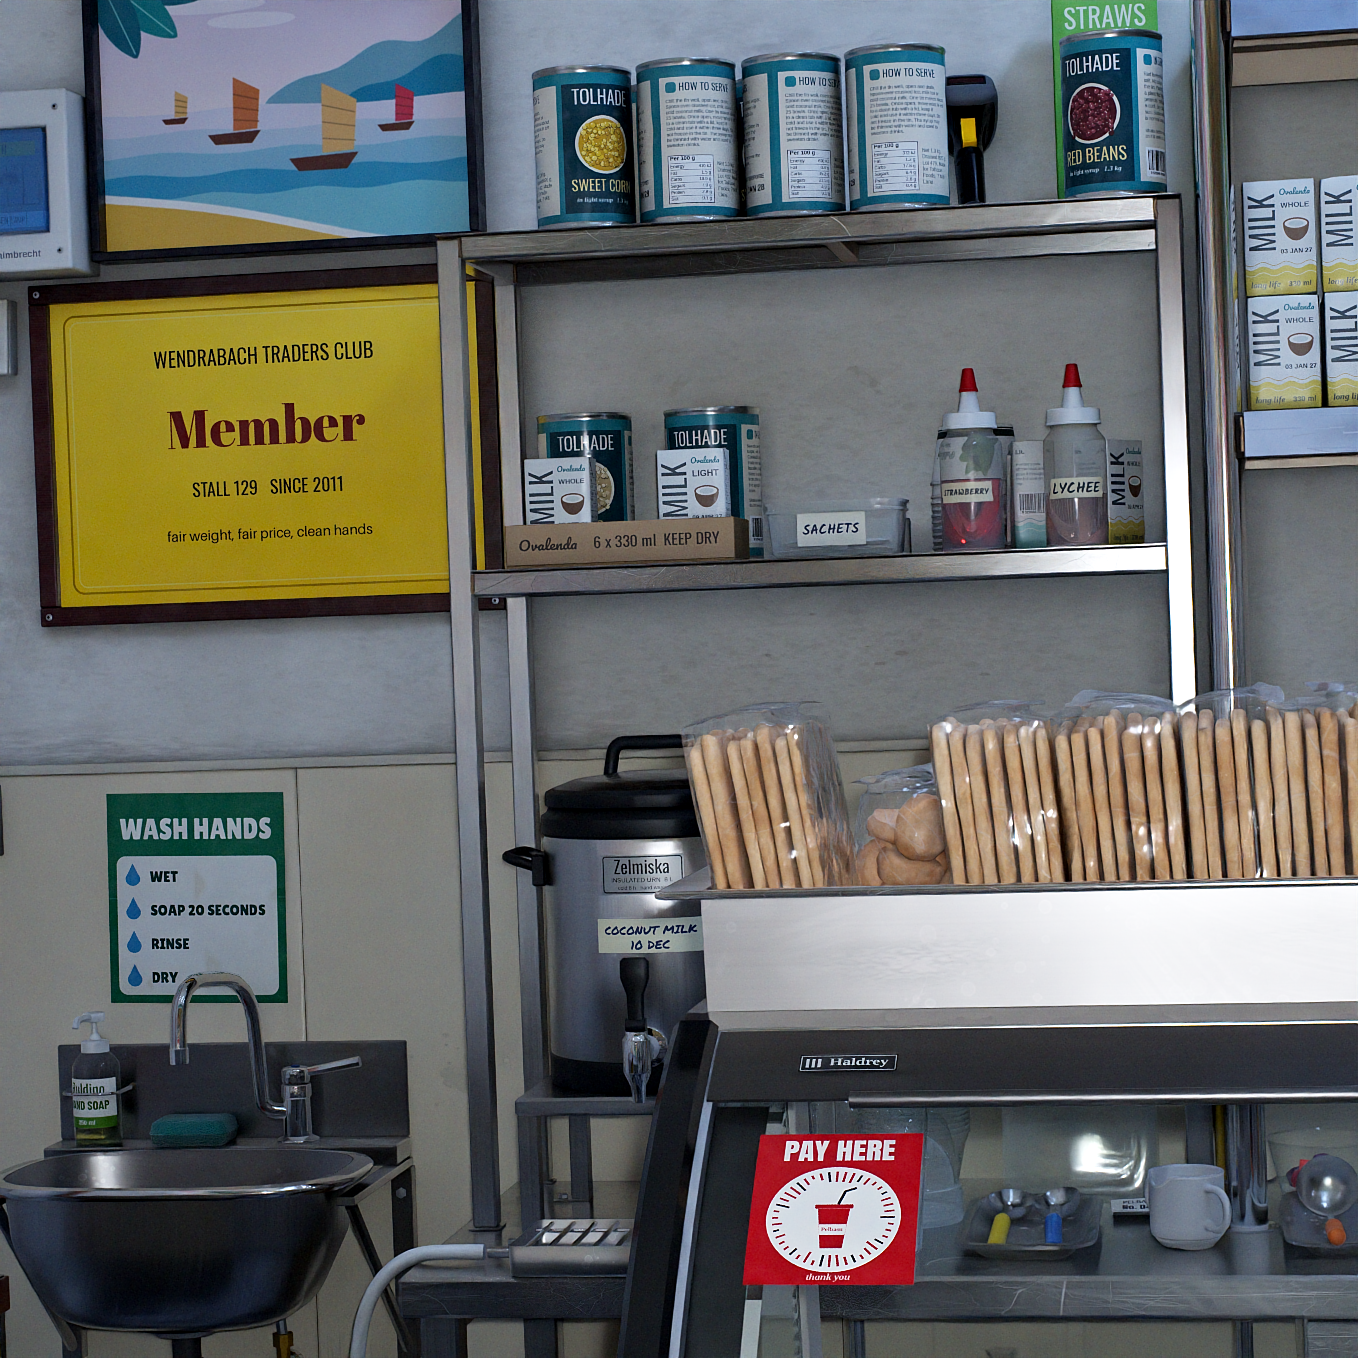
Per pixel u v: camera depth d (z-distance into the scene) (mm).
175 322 3575
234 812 3577
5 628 3626
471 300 3518
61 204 3504
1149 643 3414
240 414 3565
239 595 3571
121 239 3574
